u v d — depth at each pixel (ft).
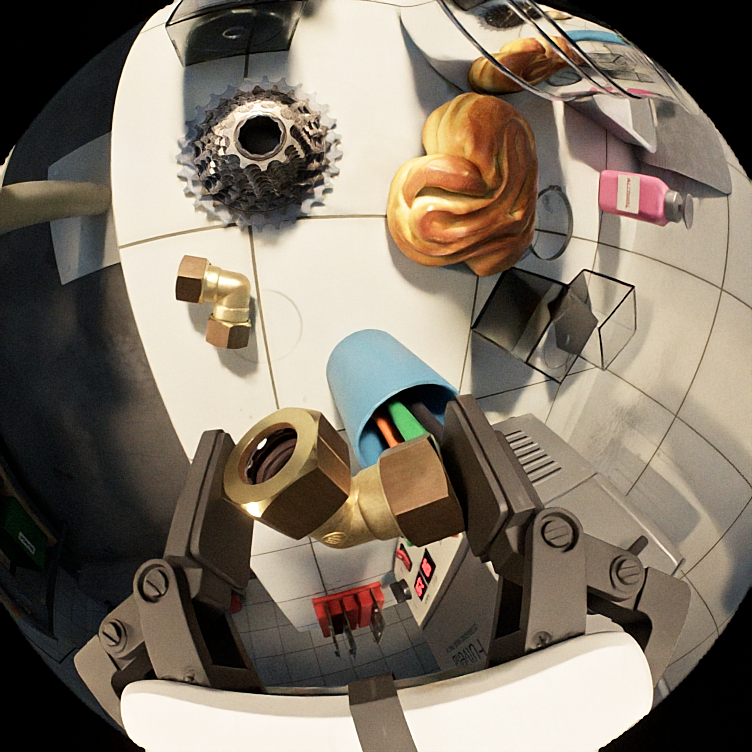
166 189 0.492
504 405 1.255
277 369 0.811
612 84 0.246
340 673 4.362
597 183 0.834
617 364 1.329
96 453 3.305
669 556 0.577
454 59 0.428
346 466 0.254
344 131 0.558
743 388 0.625
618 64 0.170
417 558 1.189
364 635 5.109
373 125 0.568
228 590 0.206
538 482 0.917
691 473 0.918
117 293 2.573
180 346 0.681
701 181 0.540
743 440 0.620
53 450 2.962
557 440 1.101
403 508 0.246
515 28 0.240
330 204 0.642
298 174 0.582
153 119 0.389
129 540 4.284
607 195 0.819
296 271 0.697
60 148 1.349
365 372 0.652
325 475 0.213
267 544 1.195
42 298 2.126
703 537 0.778
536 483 0.914
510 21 0.227
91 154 1.641
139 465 3.673
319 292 0.745
